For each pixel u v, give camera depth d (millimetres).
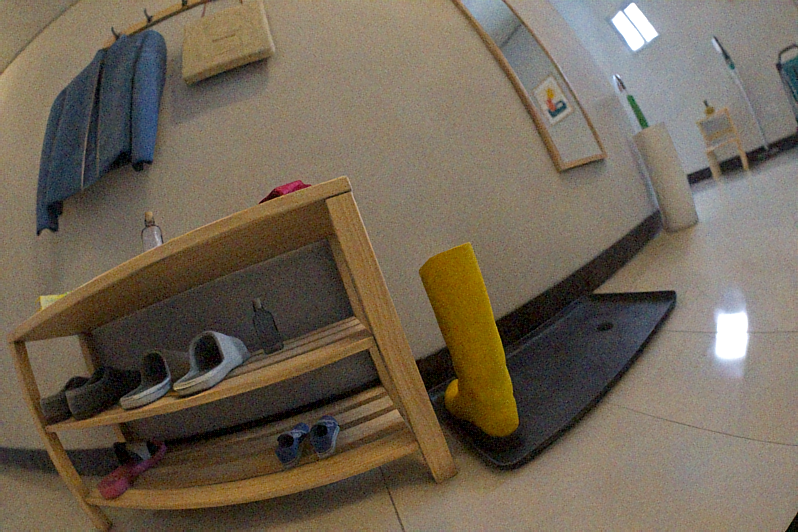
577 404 345
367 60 715
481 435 364
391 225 664
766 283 174
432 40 776
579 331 575
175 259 309
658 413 214
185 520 277
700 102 1033
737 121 733
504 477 281
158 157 567
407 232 670
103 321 432
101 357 468
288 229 414
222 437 491
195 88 605
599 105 940
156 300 493
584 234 794
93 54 519
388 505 302
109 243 513
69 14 457
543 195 772
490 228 717
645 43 1279
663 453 154
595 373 391
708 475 76
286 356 387
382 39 738
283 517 305
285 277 604
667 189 779
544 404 394
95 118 481
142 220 543
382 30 744
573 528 147
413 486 331
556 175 797
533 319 701
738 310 215
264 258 559
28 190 425
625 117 994
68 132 425
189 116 595
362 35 726
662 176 784
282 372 312
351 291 580
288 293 601
